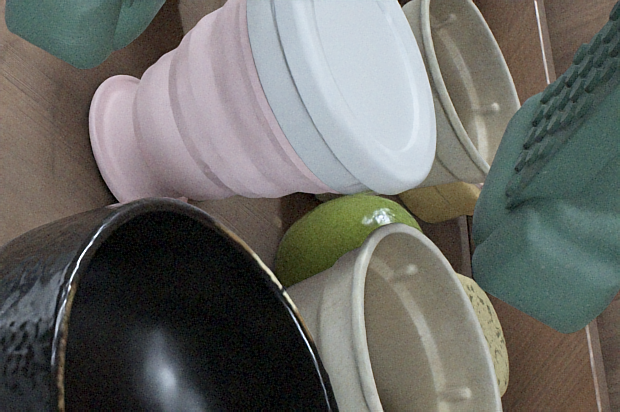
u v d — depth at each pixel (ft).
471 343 1.209
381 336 1.249
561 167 0.399
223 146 1.110
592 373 1.761
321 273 1.136
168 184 1.205
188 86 1.125
